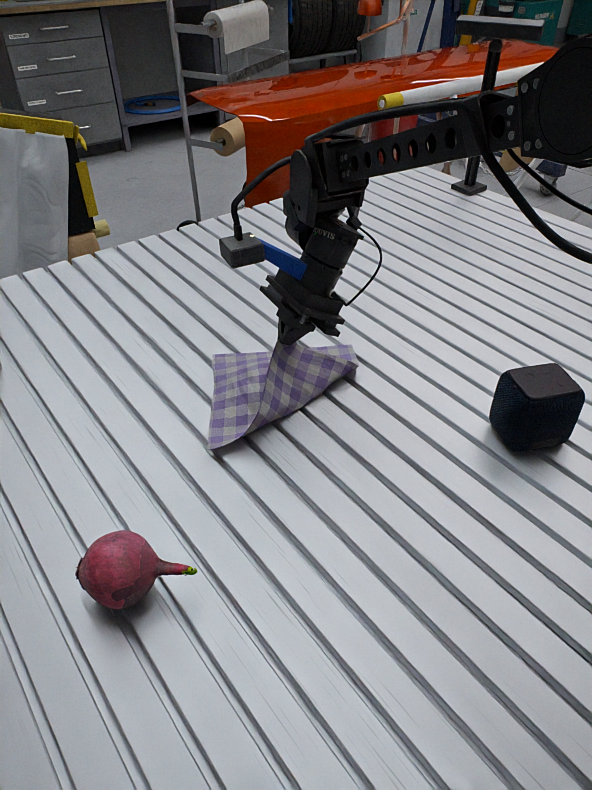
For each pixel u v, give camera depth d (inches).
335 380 32.96
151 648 21.71
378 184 56.92
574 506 26.80
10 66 139.06
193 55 176.99
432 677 20.93
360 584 23.73
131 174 151.10
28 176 63.03
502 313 39.48
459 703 20.27
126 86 181.49
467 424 30.92
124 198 139.22
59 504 27.40
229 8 94.83
